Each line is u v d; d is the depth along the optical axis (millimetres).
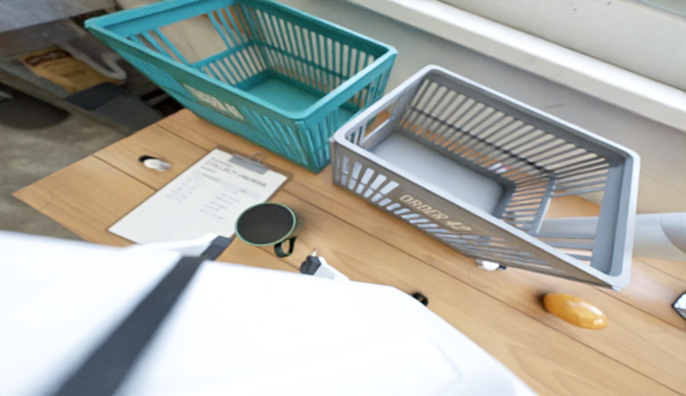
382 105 193
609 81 207
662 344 276
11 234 870
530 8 216
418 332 60
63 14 511
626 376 253
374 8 249
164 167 294
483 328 257
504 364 242
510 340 255
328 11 298
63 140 1099
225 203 285
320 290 59
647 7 185
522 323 266
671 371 262
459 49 261
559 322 272
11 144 1052
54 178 275
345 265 271
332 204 310
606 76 209
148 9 215
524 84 262
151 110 960
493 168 350
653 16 184
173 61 180
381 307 67
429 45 274
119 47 203
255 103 174
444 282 277
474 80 288
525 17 224
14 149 1042
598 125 265
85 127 1153
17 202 931
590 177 230
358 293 70
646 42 200
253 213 201
